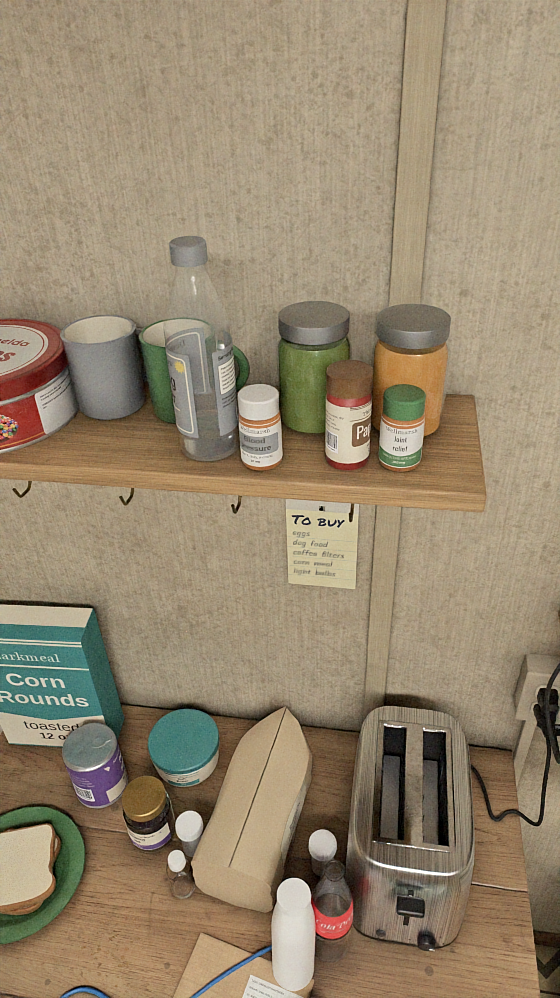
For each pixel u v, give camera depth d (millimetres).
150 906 1010
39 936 983
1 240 794
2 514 1060
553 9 590
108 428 781
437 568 985
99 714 1153
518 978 923
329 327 677
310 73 647
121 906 1011
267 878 937
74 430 780
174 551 1049
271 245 749
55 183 746
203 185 722
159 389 755
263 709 1252
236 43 642
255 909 994
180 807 1129
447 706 1164
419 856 867
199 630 1149
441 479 682
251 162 702
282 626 1111
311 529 975
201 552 1041
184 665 1212
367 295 765
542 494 883
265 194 718
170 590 1102
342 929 884
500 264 722
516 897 1003
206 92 670
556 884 1455
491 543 943
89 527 1047
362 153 680
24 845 1051
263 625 1116
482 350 781
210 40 644
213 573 1064
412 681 1140
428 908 881
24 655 1076
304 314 701
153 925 989
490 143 658
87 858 1068
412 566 991
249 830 980
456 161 671
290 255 752
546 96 628
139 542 1049
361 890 897
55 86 688
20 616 1087
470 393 815
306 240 739
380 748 988
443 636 1066
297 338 686
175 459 726
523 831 1355
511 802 1117
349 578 1019
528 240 704
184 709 1205
